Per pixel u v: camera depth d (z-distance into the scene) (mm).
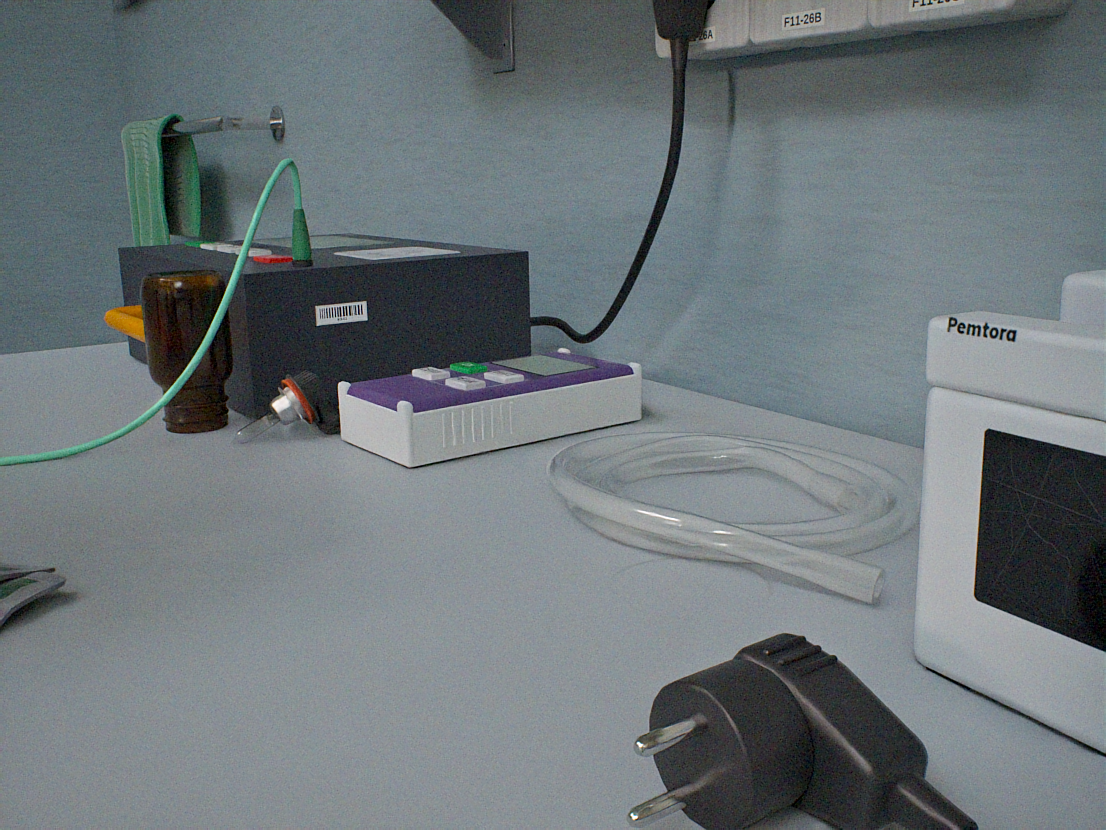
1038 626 288
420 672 336
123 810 268
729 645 350
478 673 335
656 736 240
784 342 663
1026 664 293
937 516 313
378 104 1095
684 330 741
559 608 381
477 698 319
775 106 642
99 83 1984
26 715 315
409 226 1075
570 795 270
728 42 610
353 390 596
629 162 766
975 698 312
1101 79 477
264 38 1341
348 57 1140
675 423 639
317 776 281
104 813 267
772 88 642
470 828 257
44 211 1972
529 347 766
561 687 325
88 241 2020
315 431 640
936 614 318
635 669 335
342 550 443
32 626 377
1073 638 279
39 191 1962
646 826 256
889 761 240
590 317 833
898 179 575
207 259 747
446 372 612
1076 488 272
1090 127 484
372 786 276
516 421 590
